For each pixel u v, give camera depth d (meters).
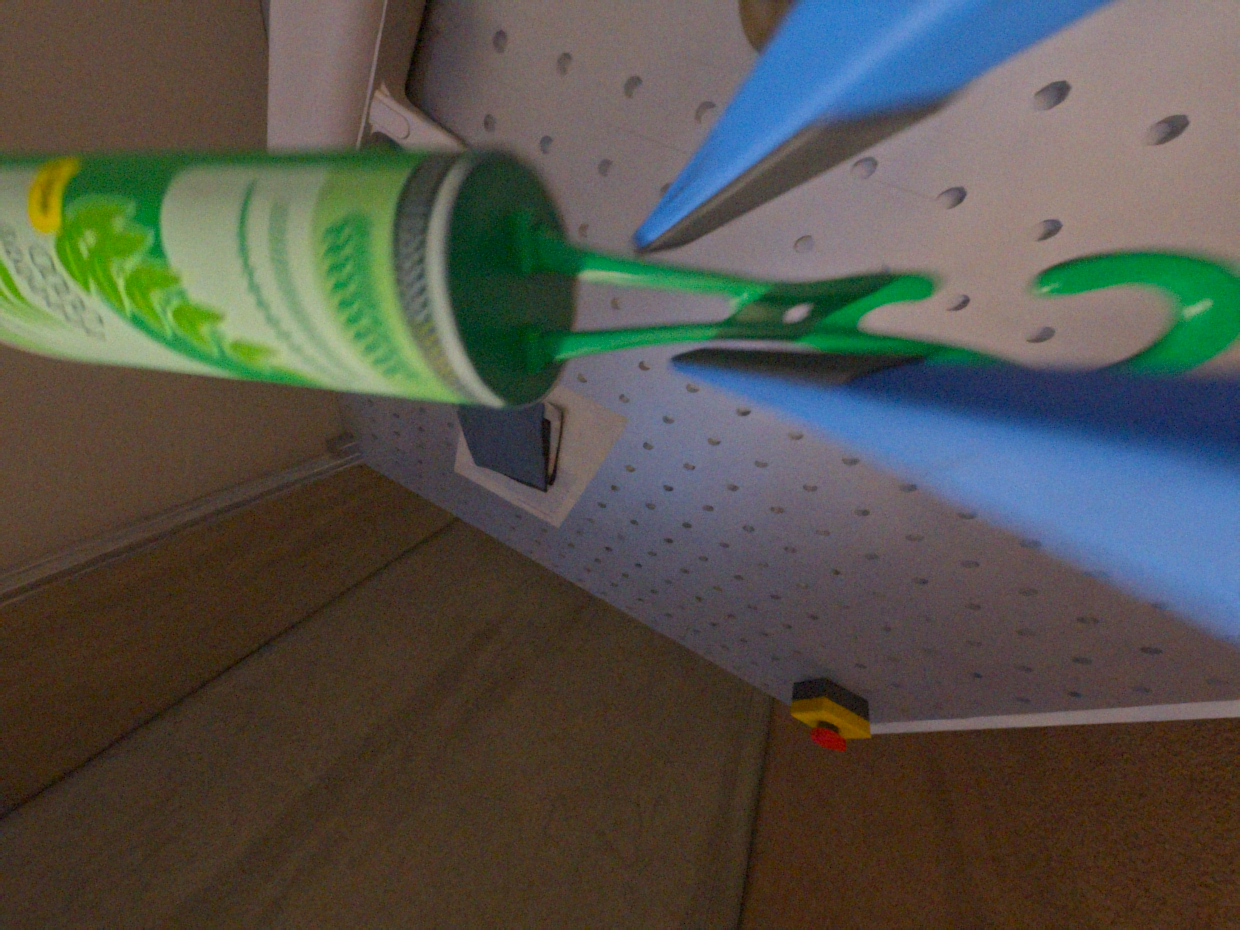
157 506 0.519
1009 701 0.413
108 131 0.286
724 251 0.269
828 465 0.335
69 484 0.422
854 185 0.221
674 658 1.669
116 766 0.979
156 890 0.858
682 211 0.051
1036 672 0.375
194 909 0.854
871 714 0.537
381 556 1.516
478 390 0.067
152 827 0.922
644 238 0.066
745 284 0.065
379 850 0.999
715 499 0.415
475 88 0.273
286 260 0.054
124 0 0.256
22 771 0.828
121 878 0.857
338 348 0.063
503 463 0.514
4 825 0.865
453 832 1.064
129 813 0.928
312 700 1.196
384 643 1.379
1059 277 0.056
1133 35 0.159
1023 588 0.337
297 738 1.119
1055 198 0.194
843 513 0.358
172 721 1.070
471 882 1.003
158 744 1.029
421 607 1.517
